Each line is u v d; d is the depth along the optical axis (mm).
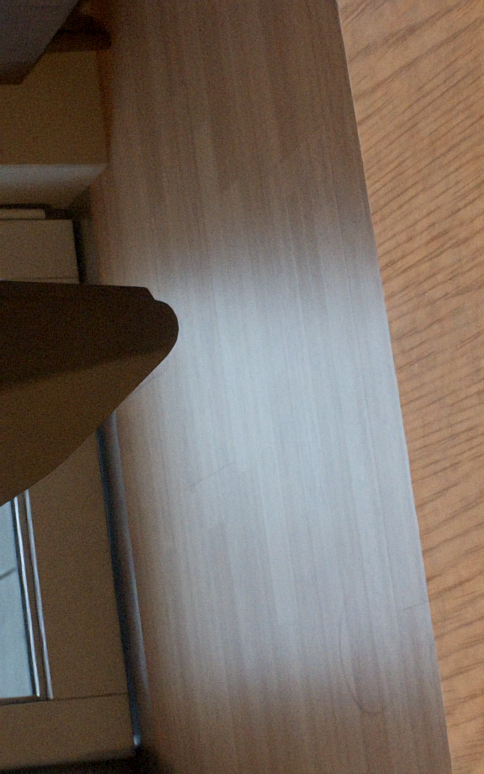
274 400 2324
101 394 93
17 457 92
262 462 2366
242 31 2366
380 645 2086
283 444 2305
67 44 2789
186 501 2612
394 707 2060
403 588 2031
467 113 386
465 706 397
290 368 2276
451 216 394
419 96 404
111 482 2882
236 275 2416
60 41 2783
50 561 2831
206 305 2514
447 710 404
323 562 2214
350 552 2147
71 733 2779
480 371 386
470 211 387
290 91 2242
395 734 2060
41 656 2814
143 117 2706
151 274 2701
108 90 2841
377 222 425
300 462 2261
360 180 2084
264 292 2338
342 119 2118
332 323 2165
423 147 404
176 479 2644
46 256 2944
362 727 2135
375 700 2103
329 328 2173
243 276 2396
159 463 2703
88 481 2883
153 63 2661
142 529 2781
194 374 2564
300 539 2271
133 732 2844
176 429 2635
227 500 2476
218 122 2450
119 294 92
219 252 2465
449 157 394
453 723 402
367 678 2119
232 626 2479
